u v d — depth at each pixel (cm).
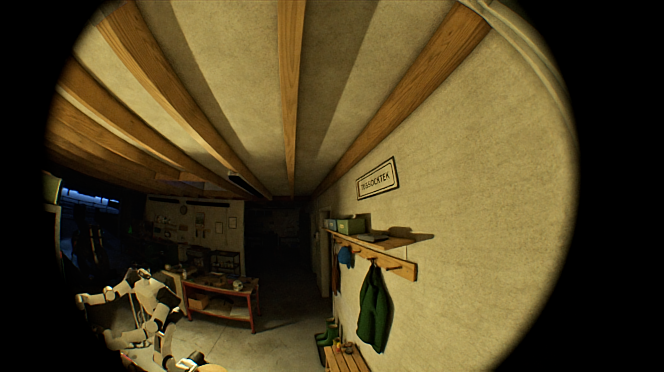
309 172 210.9
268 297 262.1
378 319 64.4
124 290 37.9
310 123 99.4
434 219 49.9
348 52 48.9
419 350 31.4
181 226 351.5
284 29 29.5
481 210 29.2
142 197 522.5
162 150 94.0
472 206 32.9
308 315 200.7
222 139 108.8
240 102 74.4
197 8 23.5
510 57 12.0
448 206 43.5
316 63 54.7
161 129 82.6
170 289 63.4
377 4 28.1
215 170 187.4
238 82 60.7
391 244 59.2
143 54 24.2
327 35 41.9
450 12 21.0
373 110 85.1
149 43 24.5
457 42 24.7
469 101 31.6
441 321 30.1
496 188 24.5
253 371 70.9
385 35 39.1
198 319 137.3
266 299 252.4
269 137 114.8
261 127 100.6
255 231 795.3
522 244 13.1
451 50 28.2
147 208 342.4
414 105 57.7
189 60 42.0
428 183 55.1
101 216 426.4
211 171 189.1
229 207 395.2
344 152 147.8
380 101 76.8
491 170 26.5
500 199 22.8
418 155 61.5
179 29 27.7
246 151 136.7
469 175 34.9
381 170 94.4
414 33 35.2
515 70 12.2
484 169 29.0
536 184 11.7
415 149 63.4
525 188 15.0
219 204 380.8
